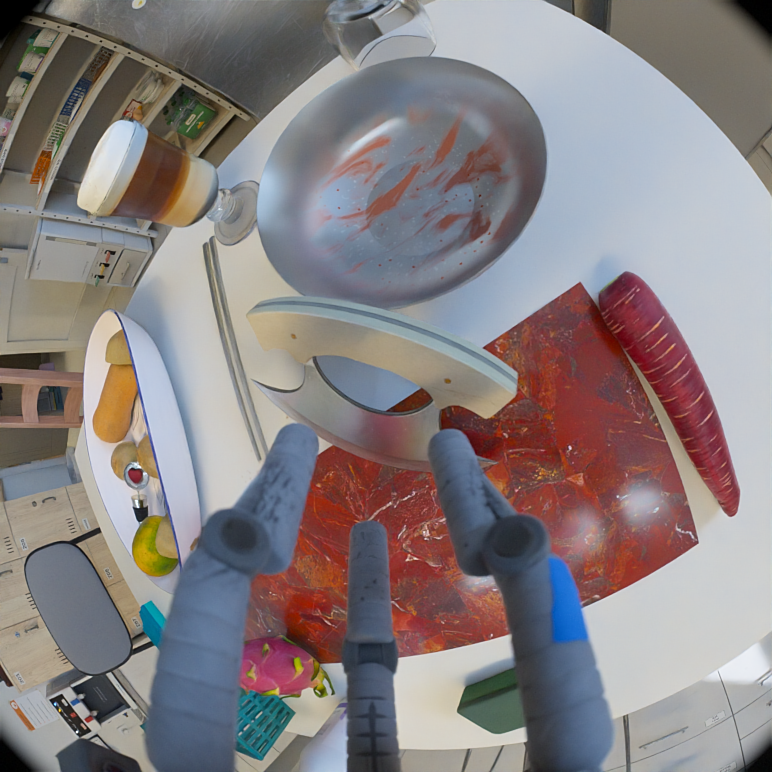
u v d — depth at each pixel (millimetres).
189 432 325
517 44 158
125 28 286
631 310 138
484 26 164
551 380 188
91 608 581
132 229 1345
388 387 230
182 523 268
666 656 149
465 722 227
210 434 309
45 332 1579
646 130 136
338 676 283
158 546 259
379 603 88
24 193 766
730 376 136
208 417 308
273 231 186
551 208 176
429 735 247
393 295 193
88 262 1210
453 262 190
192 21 418
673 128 125
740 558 128
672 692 138
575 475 185
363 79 151
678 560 154
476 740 224
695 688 473
